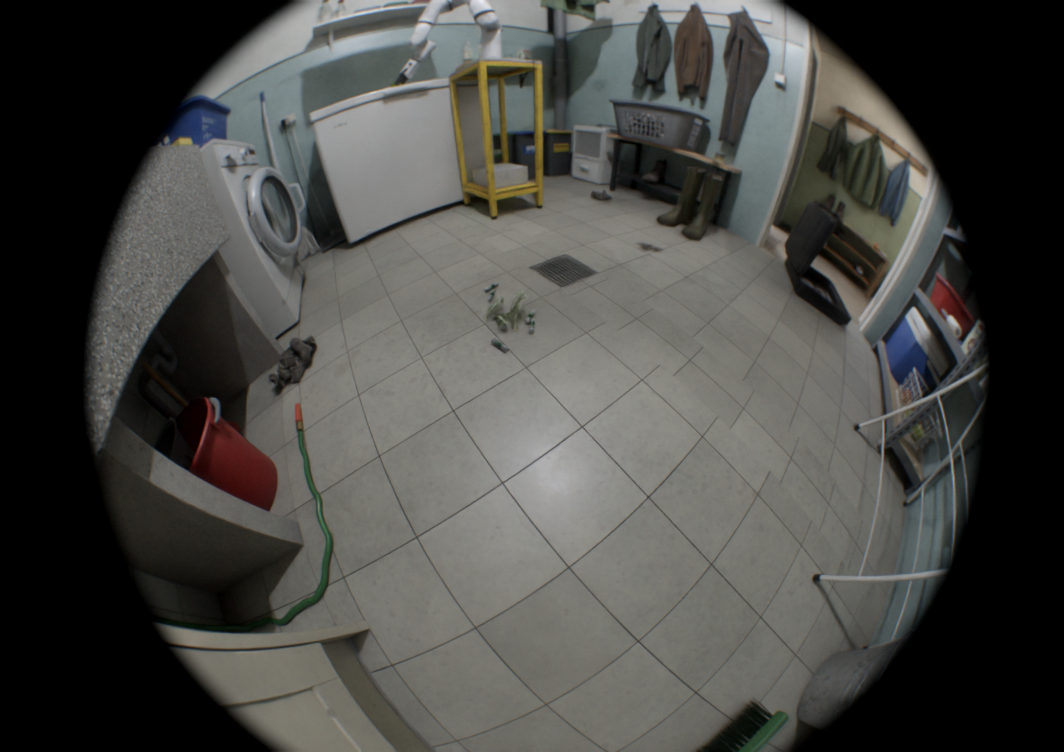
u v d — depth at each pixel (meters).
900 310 0.484
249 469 0.365
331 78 0.599
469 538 0.432
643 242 1.095
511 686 0.262
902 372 0.438
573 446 0.539
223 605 0.201
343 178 0.887
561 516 0.457
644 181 1.471
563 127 1.762
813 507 0.393
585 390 0.619
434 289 0.873
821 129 0.740
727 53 0.446
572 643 0.315
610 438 0.547
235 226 0.408
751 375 0.638
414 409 0.593
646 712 0.204
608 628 0.328
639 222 1.258
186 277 0.194
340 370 0.669
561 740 0.179
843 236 1.170
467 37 0.811
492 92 1.319
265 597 0.275
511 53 1.064
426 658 0.285
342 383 0.641
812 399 0.579
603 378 0.638
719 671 0.229
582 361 0.669
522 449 0.537
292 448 0.517
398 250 1.104
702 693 0.205
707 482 0.476
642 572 0.385
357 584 0.355
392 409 0.593
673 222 1.241
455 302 0.822
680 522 0.434
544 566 0.403
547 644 0.315
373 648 0.278
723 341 0.717
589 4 0.461
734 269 1.013
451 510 0.462
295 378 0.634
